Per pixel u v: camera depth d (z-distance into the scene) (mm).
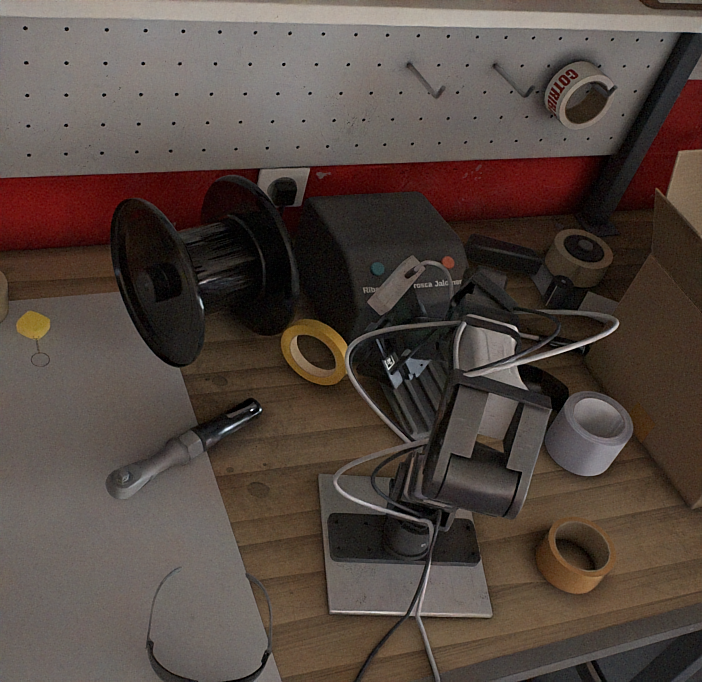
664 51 1584
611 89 1461
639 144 1708
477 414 887
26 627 1069
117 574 1137
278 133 1445
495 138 1609
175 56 1284
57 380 1316
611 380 1515
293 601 1163
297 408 1376
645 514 1379
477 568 1243
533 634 1203
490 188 1736
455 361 921
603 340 1517
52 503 1183
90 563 1139
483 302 1153
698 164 1341
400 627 1170
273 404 1371
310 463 1313
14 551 1129
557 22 1087
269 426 1342
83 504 1192
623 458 1446
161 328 1362
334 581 1184
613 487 1402
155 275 1286
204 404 1344
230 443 1307
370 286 1373
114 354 1371
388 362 1233
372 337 1091
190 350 1307
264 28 1297
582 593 1262
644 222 1903
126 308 1412
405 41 1392
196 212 1542
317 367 1440
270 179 1529
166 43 1264
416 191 1555
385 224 1447
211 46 1291
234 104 1377
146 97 1318
